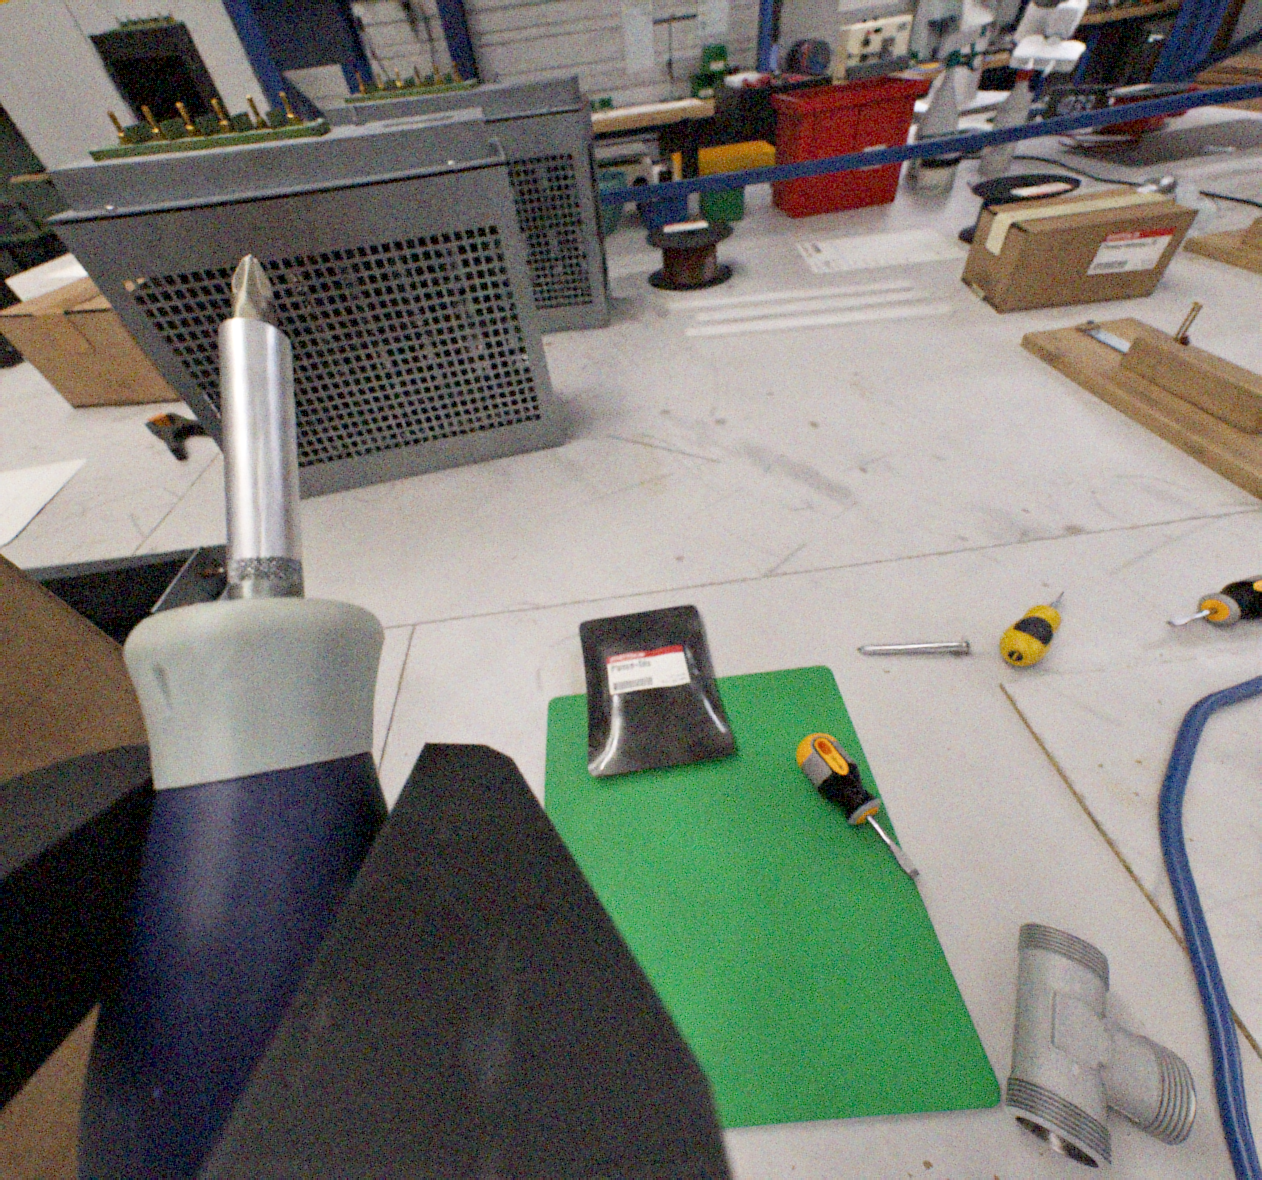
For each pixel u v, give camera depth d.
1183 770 0.351
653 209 1.373
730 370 0.839
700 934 0.323
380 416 0.654
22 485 0.797
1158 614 0.453
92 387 0.948
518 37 3.834
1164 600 0.462
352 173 0.517
